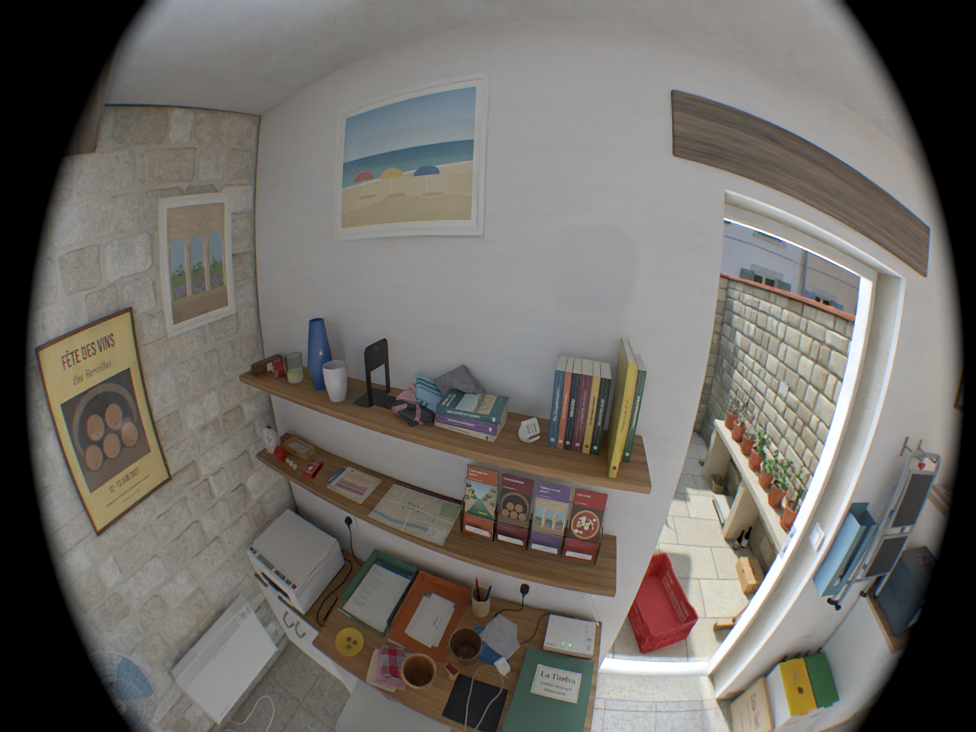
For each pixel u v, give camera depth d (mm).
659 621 1712
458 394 918
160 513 728
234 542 1129
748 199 615
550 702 792
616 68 613
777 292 2145
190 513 888
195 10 239
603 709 1253
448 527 1016
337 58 743
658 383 820
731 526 2236
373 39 686
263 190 1067
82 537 324
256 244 1158
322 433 1303
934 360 336
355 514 1030
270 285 1184
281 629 1374
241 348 1178
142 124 426
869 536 528
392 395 1036
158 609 609
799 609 806
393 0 520
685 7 410
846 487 667
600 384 736
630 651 1567
